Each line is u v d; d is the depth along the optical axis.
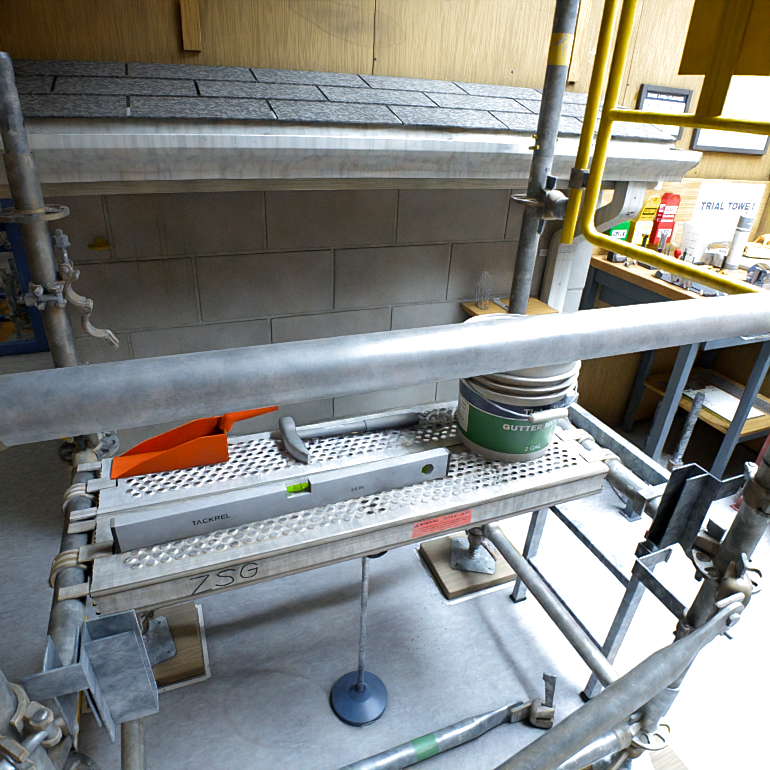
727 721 1.378
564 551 1.925
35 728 0.455
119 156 0.994
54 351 1.006
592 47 1.719
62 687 0.516
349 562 1.835
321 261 1.610
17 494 2.039
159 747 1.265
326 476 0.954
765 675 1.501
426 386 1.986
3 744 0.440
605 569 1.855
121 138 0.971
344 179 1.290
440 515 0.985
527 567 1.528
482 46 1.589
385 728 1.341
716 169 2.167
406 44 1.508
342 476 0.957
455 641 1.578
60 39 1.213
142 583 0.800
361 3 1.416
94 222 1.333
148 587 0.810
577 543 1.964
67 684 0.516
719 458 2.191
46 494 2.050
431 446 1.157
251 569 0.871
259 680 1.439
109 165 1.015
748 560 0.885
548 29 1.638
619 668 1.515
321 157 1.139
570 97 1.694
